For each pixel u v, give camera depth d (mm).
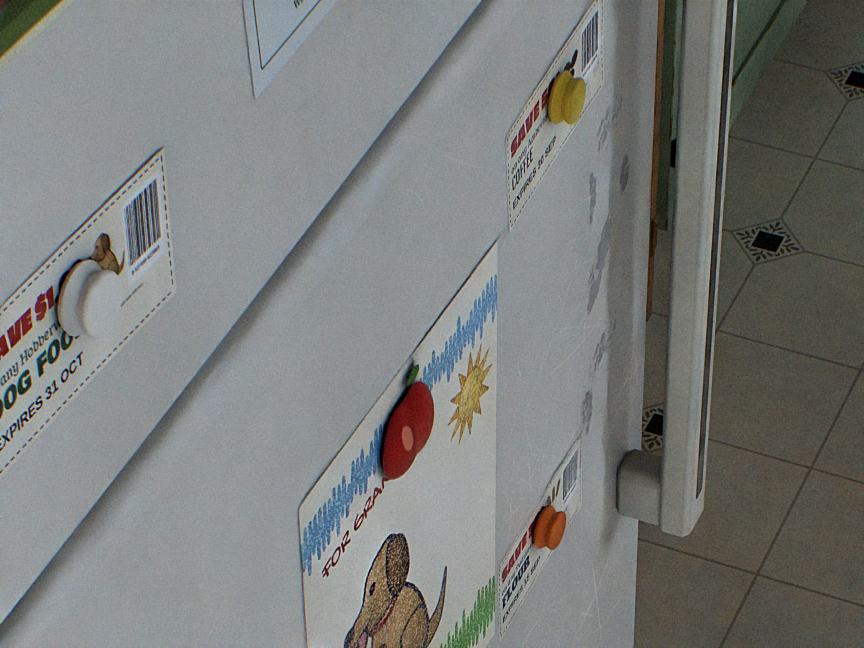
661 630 2511
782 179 3000
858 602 2541
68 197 843
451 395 1261
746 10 2908
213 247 957
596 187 1390
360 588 1220
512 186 1257
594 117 1351
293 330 1052
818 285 2871
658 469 1603
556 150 1306
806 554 2585
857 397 2746
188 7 885
